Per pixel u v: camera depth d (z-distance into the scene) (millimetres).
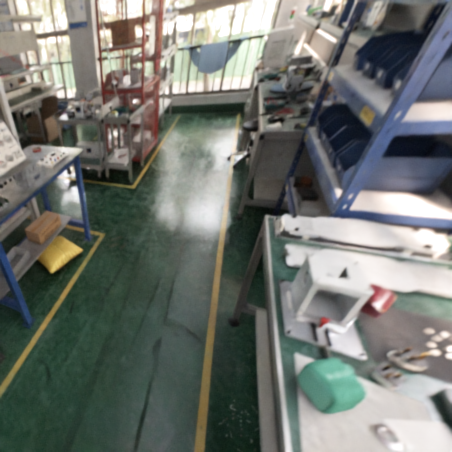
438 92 1114
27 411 1566
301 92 2902
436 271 978
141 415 1473
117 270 2381
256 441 1340
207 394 1516
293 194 2068
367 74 1505
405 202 1236
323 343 828
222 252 2393
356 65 1656
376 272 1001
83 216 2629
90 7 5685
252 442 1339
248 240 2475
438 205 1194
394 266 1013
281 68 3920
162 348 1755
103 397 1567
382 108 1157
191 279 2190
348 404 657
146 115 4109
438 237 1057
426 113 1051
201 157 4057
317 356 809
